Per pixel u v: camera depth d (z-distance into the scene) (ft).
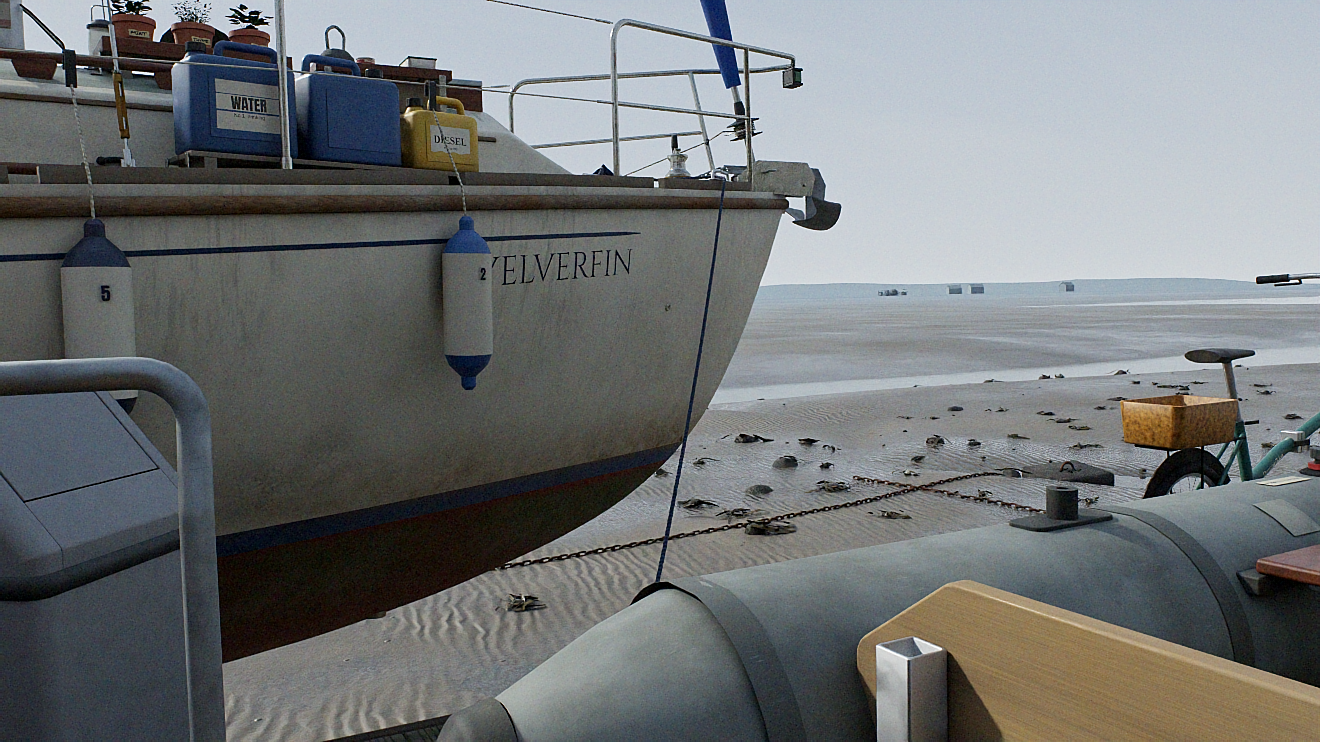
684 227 13.071
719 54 14.896
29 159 8.574
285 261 8.783
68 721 4.164
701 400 14.764
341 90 9.438
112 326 7.435
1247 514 4.632
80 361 2.332
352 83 9.520
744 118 14.338
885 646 2.973
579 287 11.620
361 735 7.353
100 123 8.929
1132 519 4.429
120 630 4.482
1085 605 3.837
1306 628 4.309
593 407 12.649
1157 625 3.925
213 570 2.325
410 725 7.513
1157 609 3.966
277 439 9.285
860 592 3.579
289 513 9.855
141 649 4.616
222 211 8.298
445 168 10.312
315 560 10.571
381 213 9.393
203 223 8.252
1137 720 2.362
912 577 3.718
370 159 9.675
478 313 9.775
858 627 3.425
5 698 4.084
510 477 12.090
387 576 11.738
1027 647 2.651
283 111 8.890
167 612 4.801
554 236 11.108
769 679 3.165
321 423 9.548
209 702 2.290
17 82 8.719
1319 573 3.995
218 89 8.653
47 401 4.723
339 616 11.914
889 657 2.913
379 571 11.529
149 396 8.275
